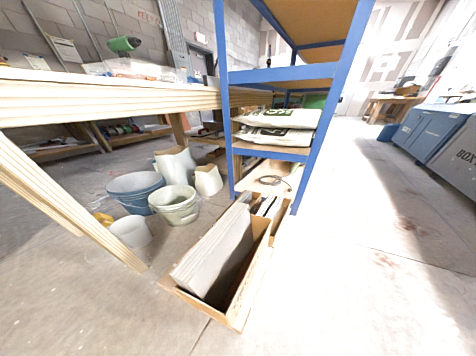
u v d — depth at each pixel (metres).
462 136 1.209
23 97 0.270
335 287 0.604
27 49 1.742
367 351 0.450
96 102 0.355
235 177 1.302
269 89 1.137
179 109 0.554
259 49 6.016
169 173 1.121
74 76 0.309
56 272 0.673
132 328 0.503
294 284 0.616
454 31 3.136
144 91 0.435
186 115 3.969
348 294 0.582
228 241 0.430
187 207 0.829
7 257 0.742
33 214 1.026
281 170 1.362
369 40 4.788
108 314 0.537
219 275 0.422
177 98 0.533
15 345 0.472
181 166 1.165
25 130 1.899
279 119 0.722
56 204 0.356
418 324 0.502
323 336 0.480
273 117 0.726
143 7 2.527
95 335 0.489
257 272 0.568
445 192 1.192
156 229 0.890
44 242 0.819
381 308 0.542
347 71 0.479
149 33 2.712
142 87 0.428
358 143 2.514
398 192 1.201
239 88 0.874
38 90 0.281
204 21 3.579
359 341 0.469
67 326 0.510
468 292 0.582
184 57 3.260
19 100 0.267
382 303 0.555
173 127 1.235
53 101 0.300
